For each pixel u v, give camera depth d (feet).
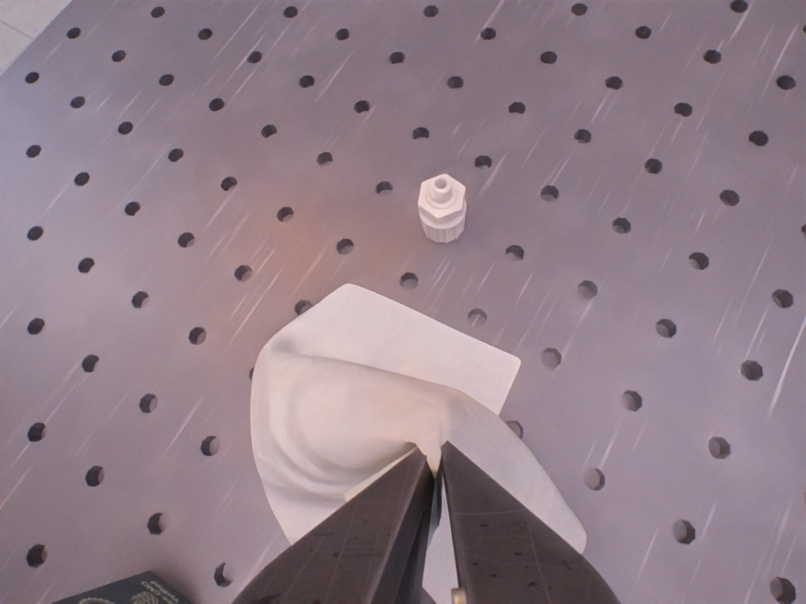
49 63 1.441
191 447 1.074
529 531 0.280
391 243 1.181
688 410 1.014
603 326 1.079
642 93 1.248
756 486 0.962
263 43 1.400
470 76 1.308
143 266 1.217
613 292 1.100
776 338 1.042
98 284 1.212
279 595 0.242
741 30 1.279
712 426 1.001
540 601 0.226
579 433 1.017
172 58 1.410
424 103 1.294
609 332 1.074
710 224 1.129
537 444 1.017
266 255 1.199
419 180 1.226
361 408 0.562
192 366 1.129
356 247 1.186
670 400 1.022
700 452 0.988
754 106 1.211
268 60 1.380
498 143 1.240
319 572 0.258
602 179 1.186
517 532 0.280
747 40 1.269
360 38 1.377
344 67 1.351
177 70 1.395
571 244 1.143
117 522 1.040
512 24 1.347
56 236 1.263
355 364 0.758
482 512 0.304
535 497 0.679
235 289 1.178
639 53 1.285
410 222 1.194
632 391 1.041
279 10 1.431
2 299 1.221
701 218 1.136
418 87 1.311
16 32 5.036
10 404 1.138
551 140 1.229
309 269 1.178
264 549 1.000
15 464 1.095
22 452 1.102
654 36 1.297
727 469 0.975
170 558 1.010
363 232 1.196
